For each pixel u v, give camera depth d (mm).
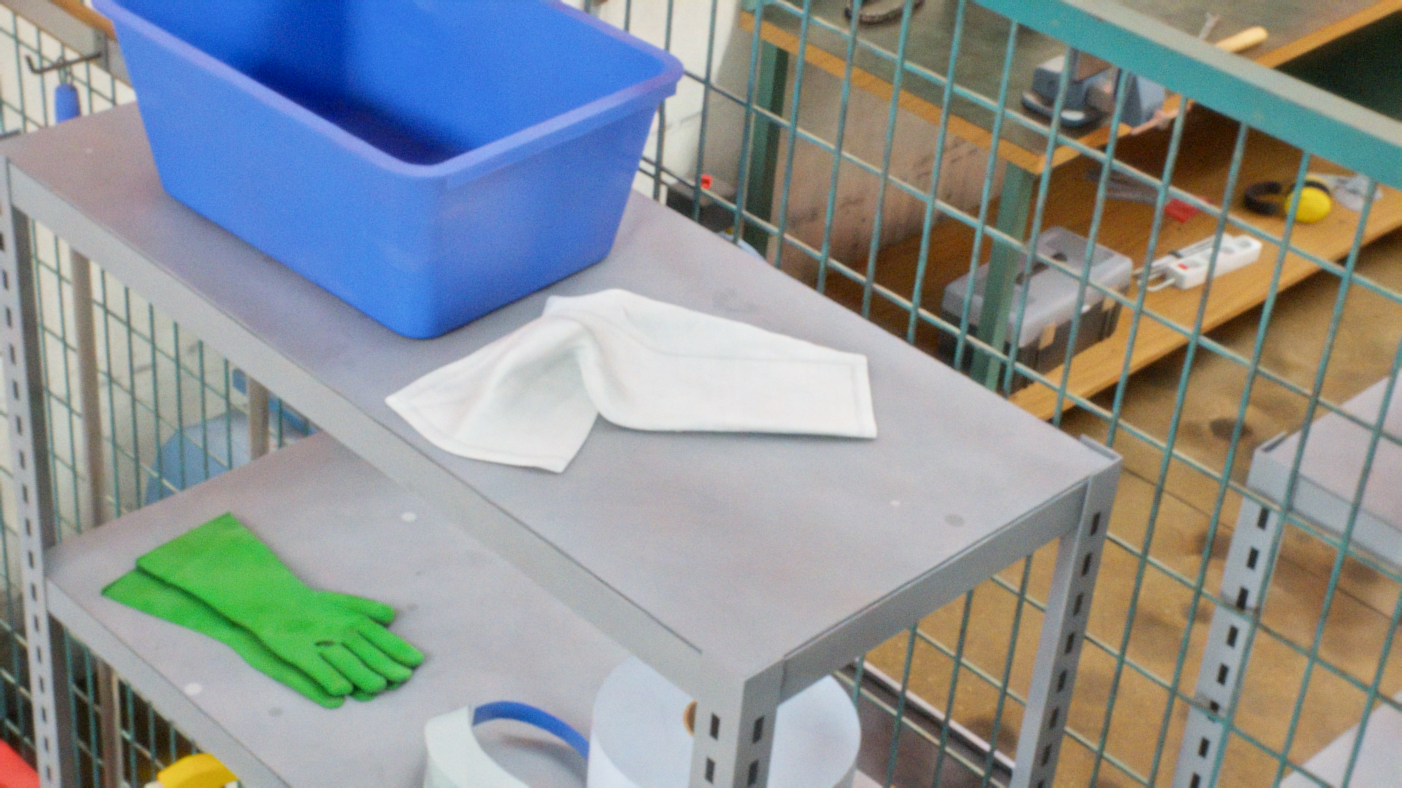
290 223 1869
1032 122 1787
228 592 2237
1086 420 5194
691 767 1604
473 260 1816
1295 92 1609
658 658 1593
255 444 2648
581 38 1941
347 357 1812
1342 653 4593
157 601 2234
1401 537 1731
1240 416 1735
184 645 2194
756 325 1895
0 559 4004
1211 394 5319
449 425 1740
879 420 1796
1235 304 5294
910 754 2818
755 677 1537
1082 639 1866
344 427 1782
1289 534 4901
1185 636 1847
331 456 2454
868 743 2828
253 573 2265
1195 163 5841
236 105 1835
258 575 2261
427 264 1781
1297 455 1710
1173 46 1656
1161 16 4823
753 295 1933
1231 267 5404
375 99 2124
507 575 2313
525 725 2137
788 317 1908
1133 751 4312
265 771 2073
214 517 2355
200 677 2159
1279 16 4861
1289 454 1799
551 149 1809
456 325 1849
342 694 2140
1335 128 1582
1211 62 1639
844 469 1739
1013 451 1775
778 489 1712
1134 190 5674
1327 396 5347
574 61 1953
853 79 4555
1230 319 5594
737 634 1573
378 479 2427
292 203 1851
